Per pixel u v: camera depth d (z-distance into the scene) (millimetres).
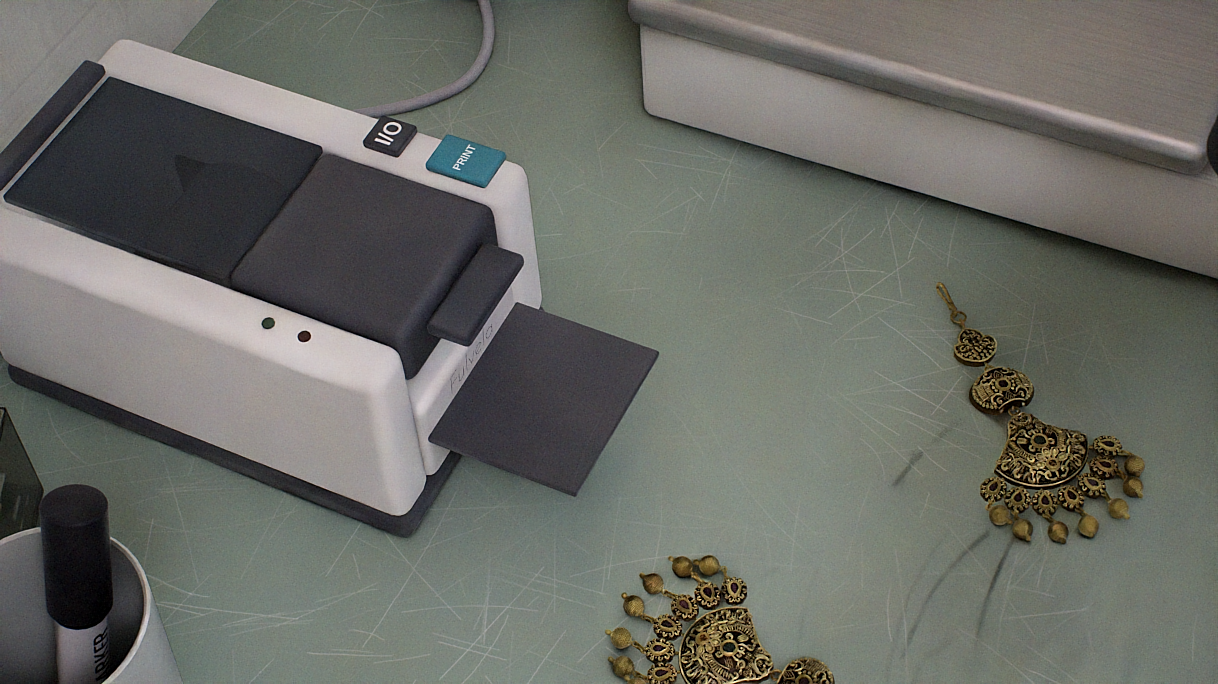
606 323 828
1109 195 799
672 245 854
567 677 724
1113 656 717
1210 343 803
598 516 768
